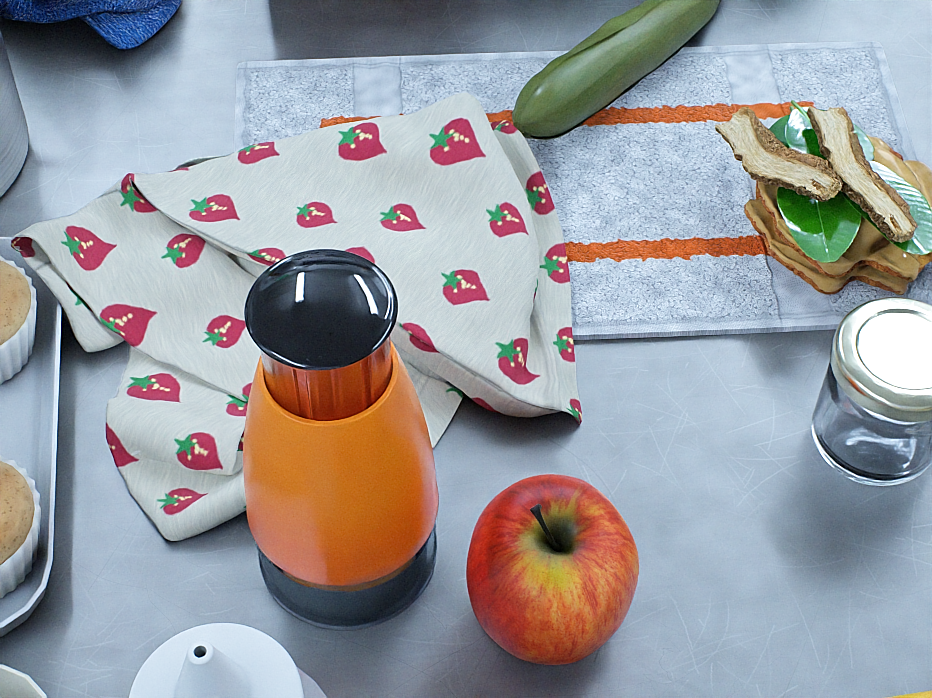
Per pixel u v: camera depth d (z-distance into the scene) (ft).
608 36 2.597
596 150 2.599
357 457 1.791
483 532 1.969
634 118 2.645
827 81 2.703
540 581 1.900
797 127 2.449
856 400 2.081
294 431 1.767
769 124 2.639
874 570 2.140
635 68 2.599
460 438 2.267
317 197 2.439
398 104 2.662
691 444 2.263
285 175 2.450
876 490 2.218
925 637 2.079
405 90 2.683
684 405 2.304
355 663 2.051
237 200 2.429
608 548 1.935
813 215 2.337
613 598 1.926
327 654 2.059
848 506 2.201
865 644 2.073
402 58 2.731
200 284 2.367
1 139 2.476
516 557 1.919
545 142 2.610
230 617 2.090
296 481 1.818
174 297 2.361
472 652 2.062
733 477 2.229
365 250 2.339
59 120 2.653
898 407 2.046
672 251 2.467
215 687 1.362
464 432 2.273
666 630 2.083
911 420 2.062
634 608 2.102
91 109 2.669
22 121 2.565
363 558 1.927
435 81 2.696
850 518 2.190
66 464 2.235
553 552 1.934
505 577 1.916
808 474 2.233
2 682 1.978
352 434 1.767
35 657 2.053
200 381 2.309
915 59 2.758
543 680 2.038
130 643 2.066
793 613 2.100
